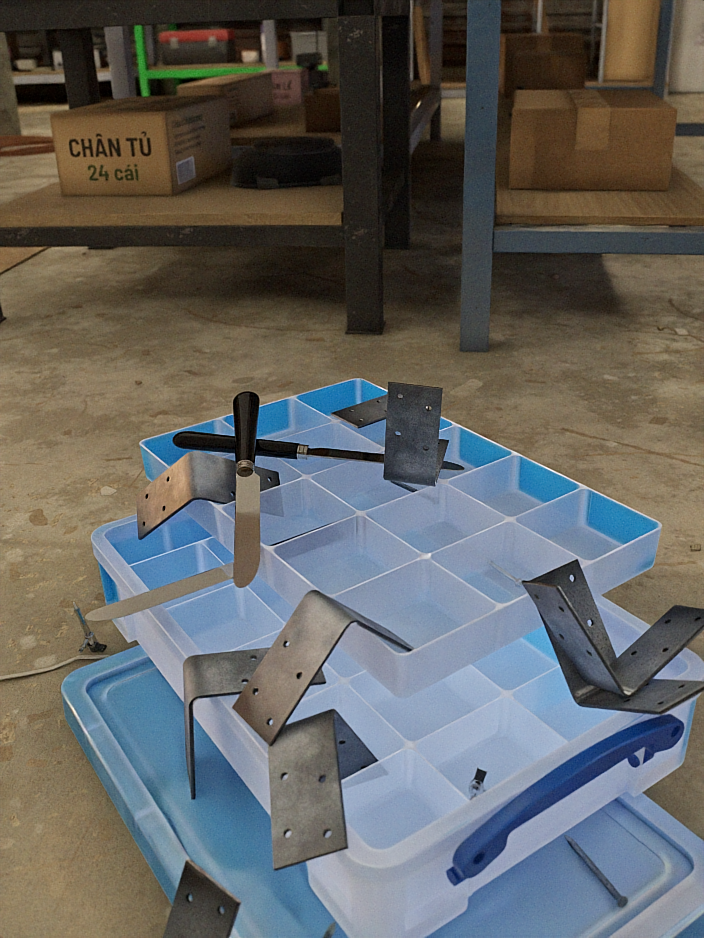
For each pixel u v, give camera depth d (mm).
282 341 1332
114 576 632
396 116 1700
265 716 472
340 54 1177
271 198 1402
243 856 497
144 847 515
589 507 645
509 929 452
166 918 484
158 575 708
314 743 455
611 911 458
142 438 1042
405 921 427
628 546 578
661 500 878
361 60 1177
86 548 829
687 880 467
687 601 729
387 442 636
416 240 1884
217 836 510
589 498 642
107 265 1776
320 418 776
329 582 601
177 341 1346
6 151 3319
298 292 1560
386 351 1280
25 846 529
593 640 486
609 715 575
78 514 887
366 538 653
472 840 417
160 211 1338
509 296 1504
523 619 559
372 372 1208
